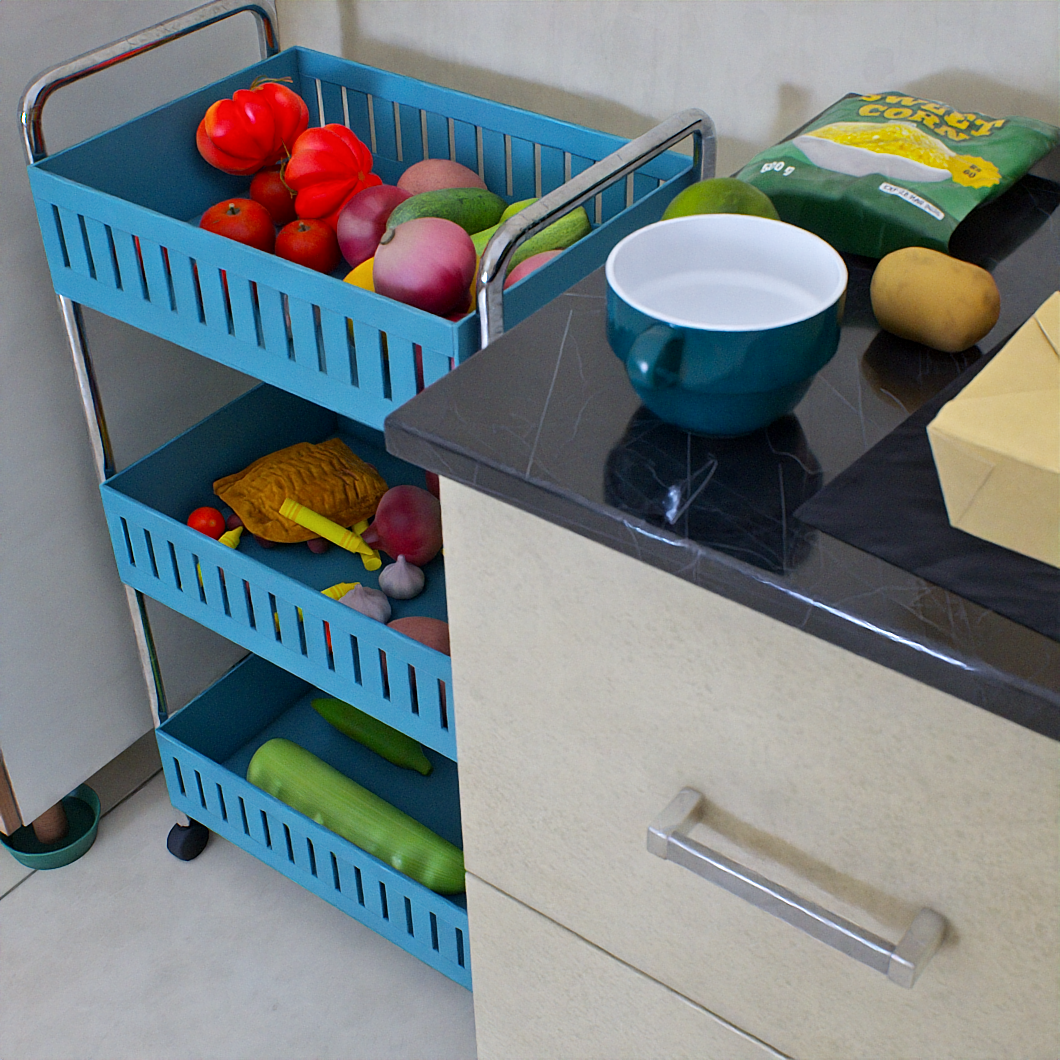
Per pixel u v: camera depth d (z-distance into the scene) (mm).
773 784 850
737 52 1222
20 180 1328
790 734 822
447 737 1267
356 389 1110
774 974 936
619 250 816
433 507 1439
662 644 846
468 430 832
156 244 1166
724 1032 1000
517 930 1090
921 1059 893
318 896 1551
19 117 1210
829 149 985
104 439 1391
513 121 1292
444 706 1278
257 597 1334
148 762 1838
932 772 774
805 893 880
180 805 1637
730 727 847
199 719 1632
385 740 1668
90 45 1337
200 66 1444
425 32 1401
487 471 813
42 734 1588
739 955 948
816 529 760
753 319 863
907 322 871
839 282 785
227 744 1686
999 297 872
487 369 879
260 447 1556
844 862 847
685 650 838
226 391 1629
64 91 1332
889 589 724
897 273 874
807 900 831
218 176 1380
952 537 752
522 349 895
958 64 1119
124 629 1632
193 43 1428
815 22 1169
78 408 1472
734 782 869
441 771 1675
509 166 1422
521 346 897
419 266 1059
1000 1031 841
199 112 1336
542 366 880
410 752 1658
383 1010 1566
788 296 847
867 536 754
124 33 1361
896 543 749
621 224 1138
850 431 825
